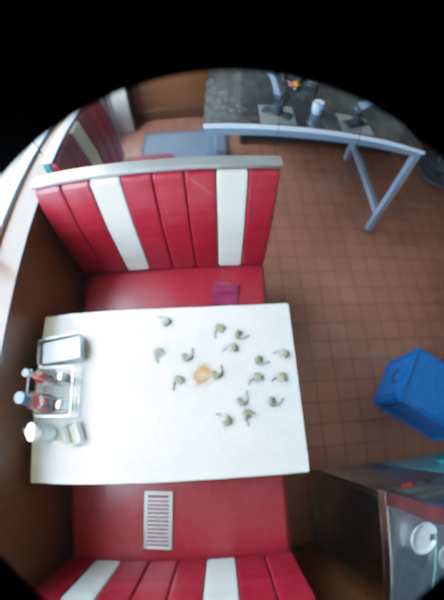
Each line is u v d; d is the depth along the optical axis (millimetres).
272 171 1026
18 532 866
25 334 1038
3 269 960
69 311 1403
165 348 1105
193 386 1067
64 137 1069
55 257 1261
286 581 931
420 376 1564
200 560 1131
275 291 2039
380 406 1816
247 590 894
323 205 2287
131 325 1127
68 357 1046
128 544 1164
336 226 2228
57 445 991
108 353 1093
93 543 1157
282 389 1074
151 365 1085
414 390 1540
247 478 1262
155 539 1166
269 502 1234
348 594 1006
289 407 1056
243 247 1417
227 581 959
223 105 1394
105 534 1171
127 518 1195
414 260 2170
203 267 1550
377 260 2150
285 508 1233
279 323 1149
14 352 968
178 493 1233
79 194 1029
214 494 1237
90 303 1473
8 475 875
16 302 982
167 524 1195
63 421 1016
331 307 2018
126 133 2515
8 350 934
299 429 1035
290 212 2250
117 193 1052
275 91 1208
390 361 1904
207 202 1134
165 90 2250
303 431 1034
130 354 1094
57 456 980
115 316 1136
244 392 1067
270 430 1031
